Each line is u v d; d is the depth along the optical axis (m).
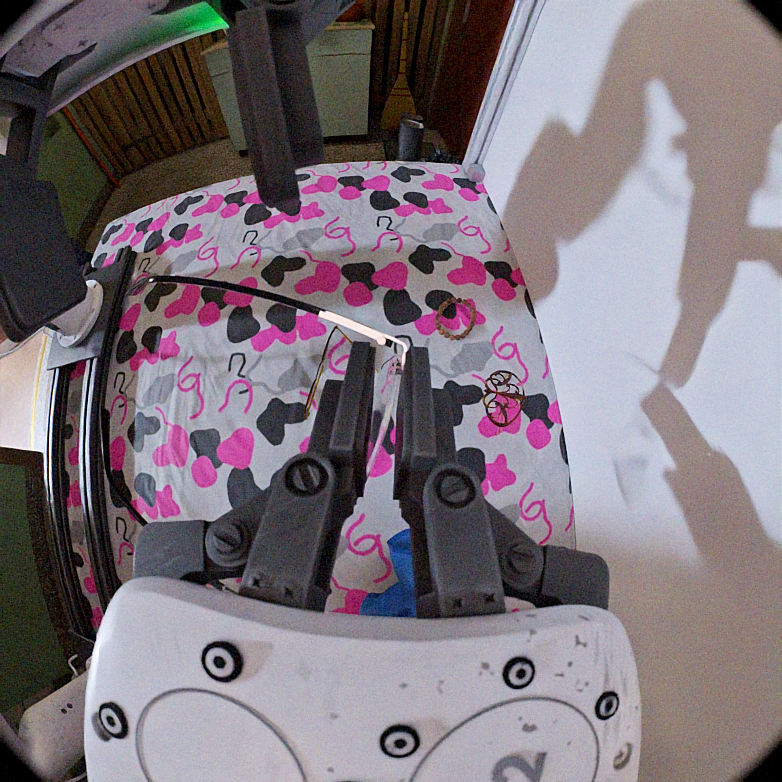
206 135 1.366
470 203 0.441
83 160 0.877
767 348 0.085
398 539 0.303
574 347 0.317
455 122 1.299
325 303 0.368
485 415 0.350
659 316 0.186
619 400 0.250
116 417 0.301
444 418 0.076
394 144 1.501
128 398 0.310
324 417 0.073
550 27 0.141
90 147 0.855
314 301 0.367
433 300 0.382
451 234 0.416
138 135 1.084
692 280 0.143
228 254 0.377
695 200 0.115
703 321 0.140
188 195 0.407
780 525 0.062
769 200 0.052
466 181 0.458
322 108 1.175
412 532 0.070
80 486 0.242
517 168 0.345
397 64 1.150
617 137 0.161
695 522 0.144
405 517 0.069
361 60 0.898
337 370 0.347
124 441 0.296
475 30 0.708
